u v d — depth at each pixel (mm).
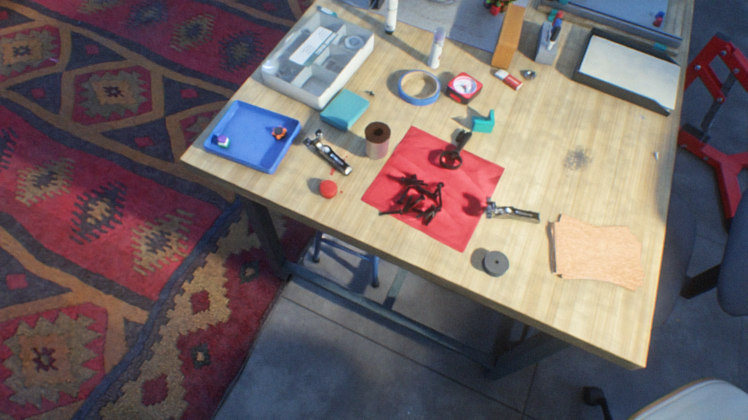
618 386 1370
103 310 1417
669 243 1084
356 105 892
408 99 914
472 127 890
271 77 893
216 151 821
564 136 897
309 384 1340
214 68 1968
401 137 879
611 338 696
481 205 808
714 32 2252
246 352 1374
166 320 1407
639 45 1007
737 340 1455
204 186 1663
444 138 882
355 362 1377
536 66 995
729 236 945
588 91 963
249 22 2126
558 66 998
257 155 840
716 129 1918
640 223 803
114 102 1850
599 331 701
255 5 2192
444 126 897
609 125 917
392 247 760
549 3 1079
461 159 836
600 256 758
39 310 1408
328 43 930
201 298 1452
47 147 1726
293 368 1361
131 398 1293
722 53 1526
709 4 2370
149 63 1970
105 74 1925
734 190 1711
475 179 835
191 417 1277
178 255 1521
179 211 1607
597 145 889
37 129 1767
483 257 757
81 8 2140
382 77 958
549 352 944
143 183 1661
